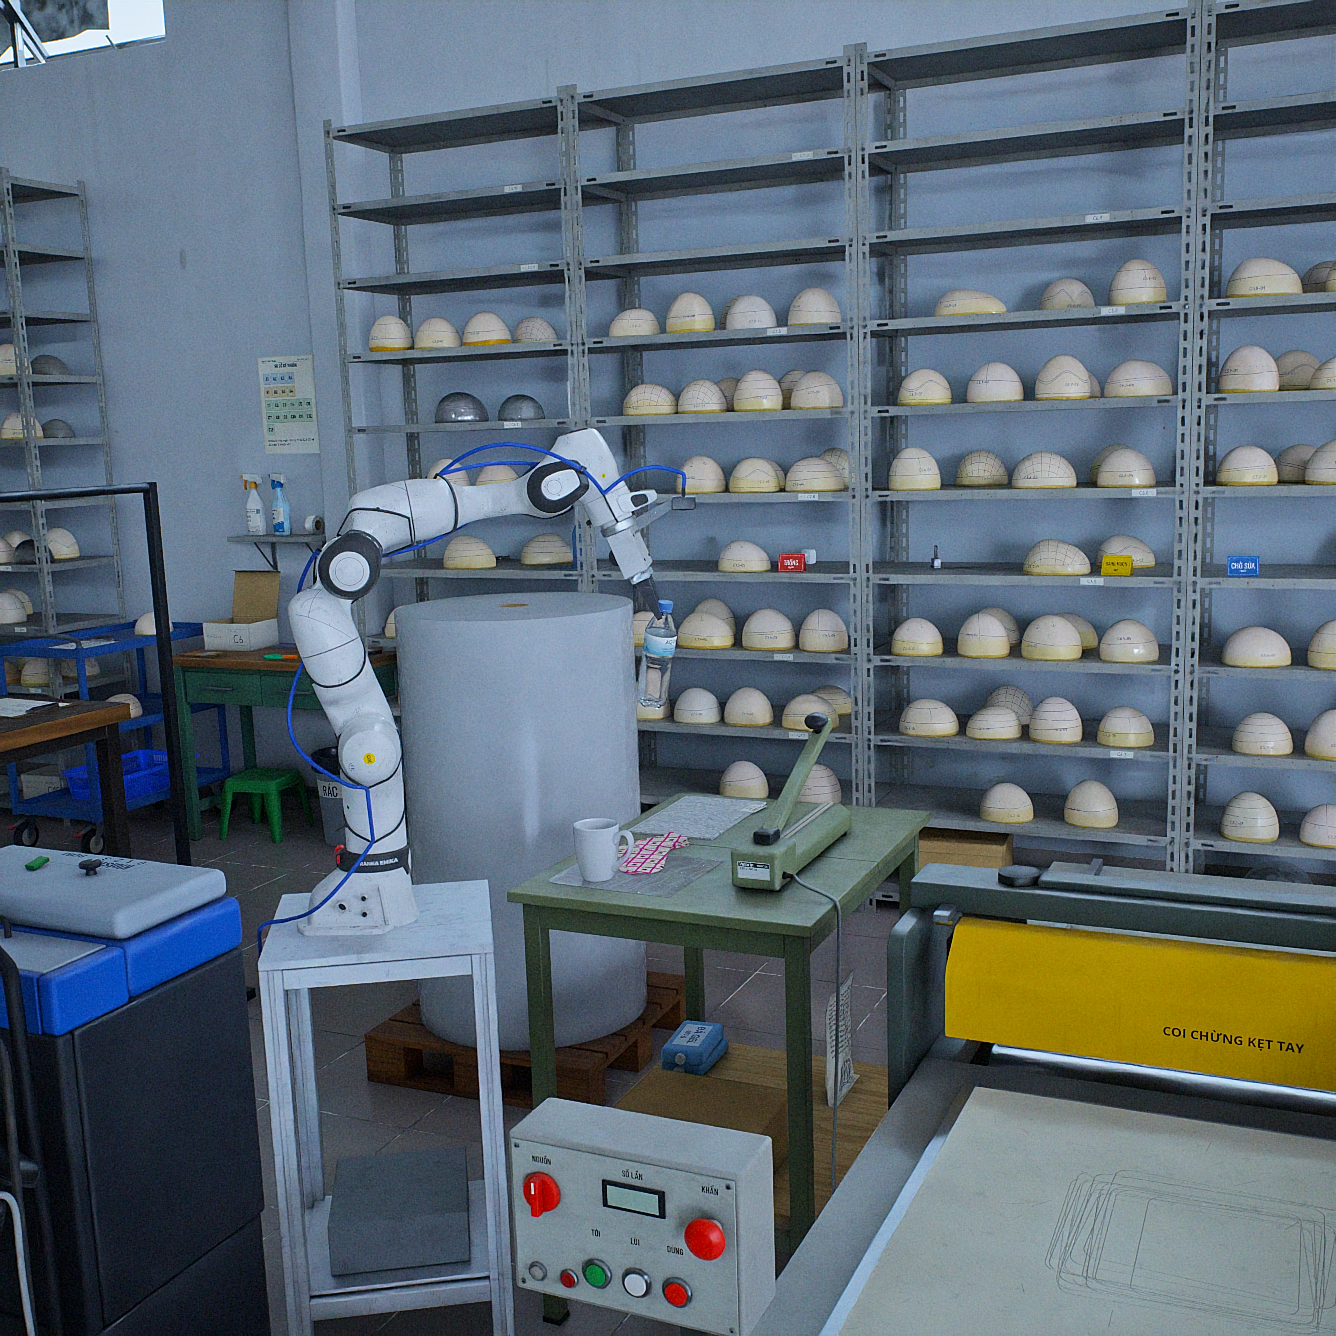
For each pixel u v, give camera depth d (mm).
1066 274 5010
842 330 4801
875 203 5237
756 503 5614
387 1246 2739
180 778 4481
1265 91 4670
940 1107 1979
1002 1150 1755
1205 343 4353
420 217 5886
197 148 6412
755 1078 3156
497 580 6148
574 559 5444
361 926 2694
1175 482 4763
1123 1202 1631
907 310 5148
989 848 4956
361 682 2650
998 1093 1904
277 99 6200
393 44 5929
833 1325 1476
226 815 6311
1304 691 4919
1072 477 4665
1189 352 4376
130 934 2262
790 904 2544
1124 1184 1669
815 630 5059
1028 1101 1879
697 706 5280
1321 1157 1714
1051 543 4712
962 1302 1456
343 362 5622
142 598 6976
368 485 6195
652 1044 4081
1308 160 4652
